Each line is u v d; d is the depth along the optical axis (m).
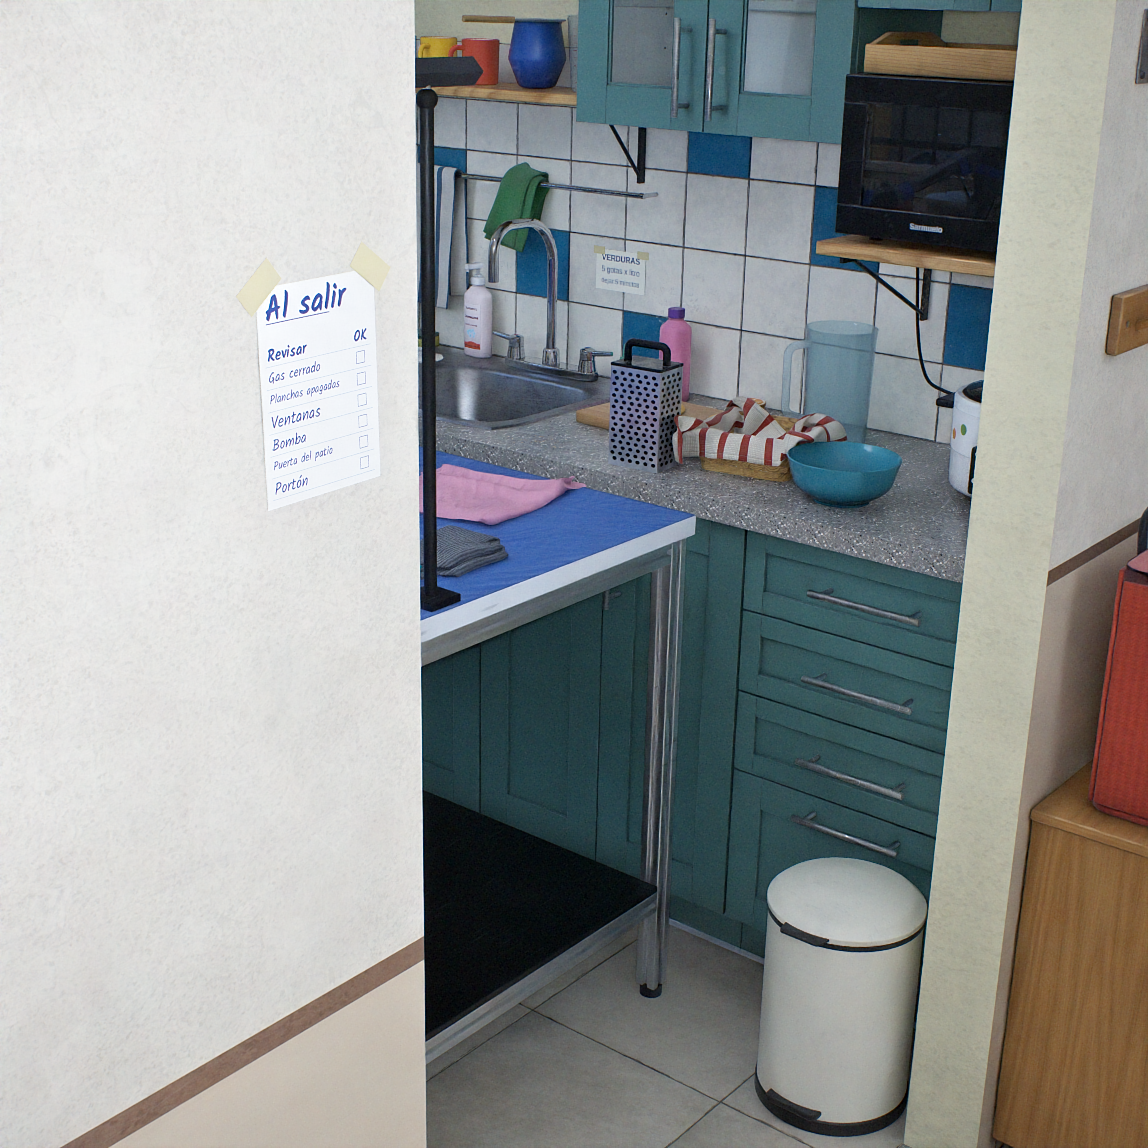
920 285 3.134
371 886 1.297
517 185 3.589
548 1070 2.807
